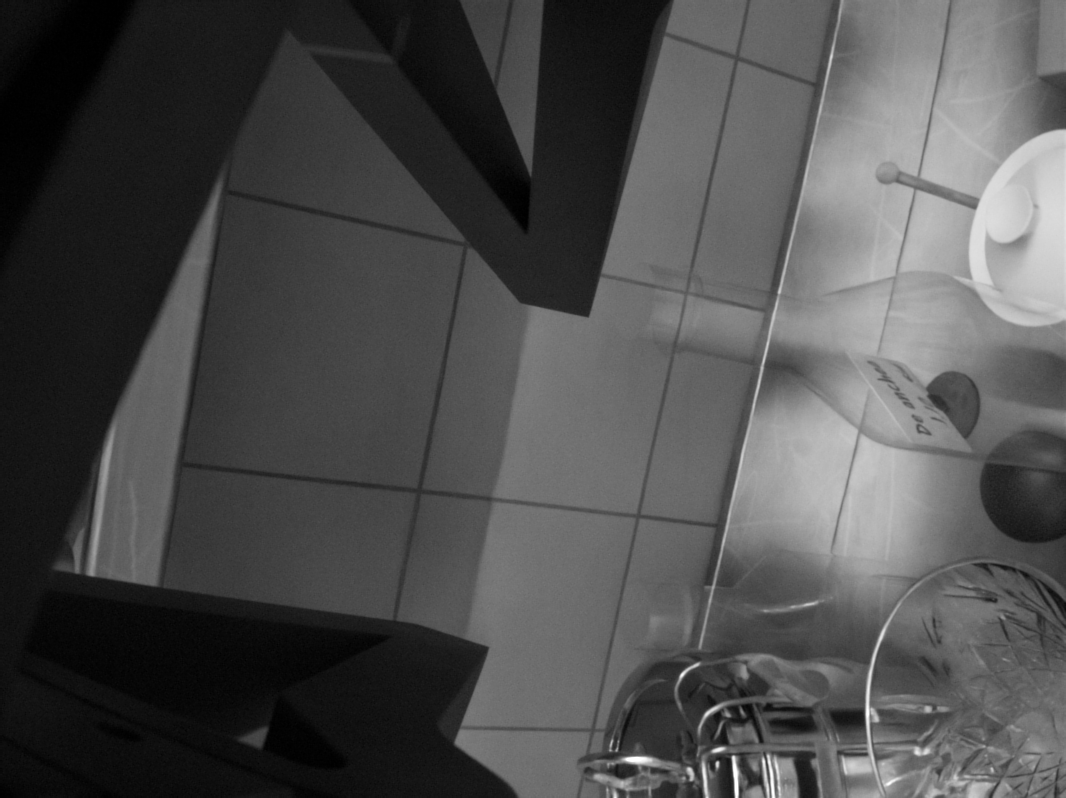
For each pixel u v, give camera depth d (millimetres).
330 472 535
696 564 632
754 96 590
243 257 500
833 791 421
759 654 503
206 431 508
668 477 613
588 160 95
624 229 574
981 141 578
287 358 516
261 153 495
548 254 114
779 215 610
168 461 266
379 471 545
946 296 590
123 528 264
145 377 260
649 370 595
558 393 576
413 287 534
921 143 625
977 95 586
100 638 70
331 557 543
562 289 121
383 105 97
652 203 577
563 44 81
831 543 653
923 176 624
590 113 88
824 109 595
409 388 543
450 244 537
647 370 595
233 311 503
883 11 599
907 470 599
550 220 107
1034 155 463
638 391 595
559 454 583
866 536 624
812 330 619
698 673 457
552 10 78
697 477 621
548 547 591
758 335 619
